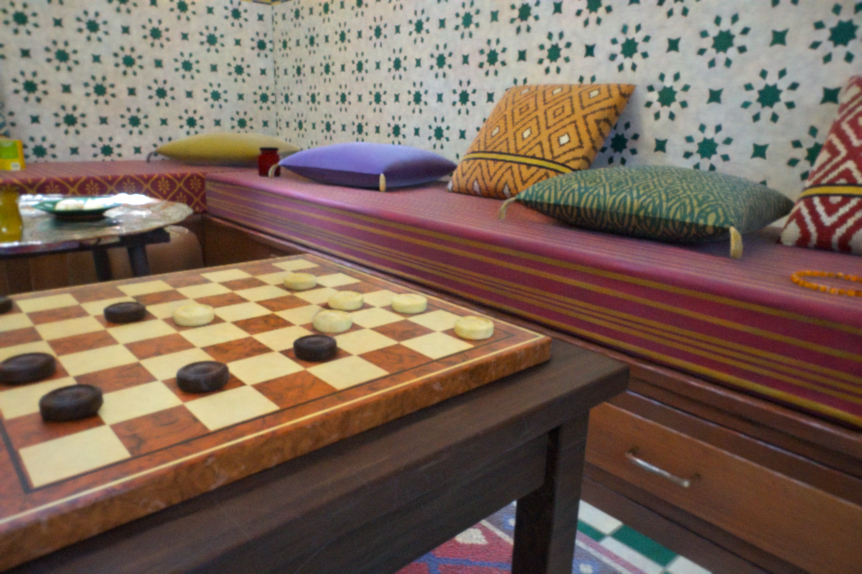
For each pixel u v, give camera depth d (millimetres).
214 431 319
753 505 837
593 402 449
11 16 2202
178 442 307
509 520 1004
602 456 1015
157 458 293
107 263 1400
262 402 353
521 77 1825
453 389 407
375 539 367
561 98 1590
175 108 2650
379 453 340
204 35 2664
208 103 2740
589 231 1211
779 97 1318
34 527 248
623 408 976
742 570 871
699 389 871
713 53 1405
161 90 2596
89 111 2433
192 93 2684
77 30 2346
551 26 1718
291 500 296
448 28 2016
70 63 2355
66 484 270
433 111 2133
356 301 524
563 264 1034
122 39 2456
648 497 968
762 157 1362
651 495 963
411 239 1323
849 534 752
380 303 546
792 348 784
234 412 340
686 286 878
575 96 1569
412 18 2138
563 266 1034
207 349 429
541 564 504
